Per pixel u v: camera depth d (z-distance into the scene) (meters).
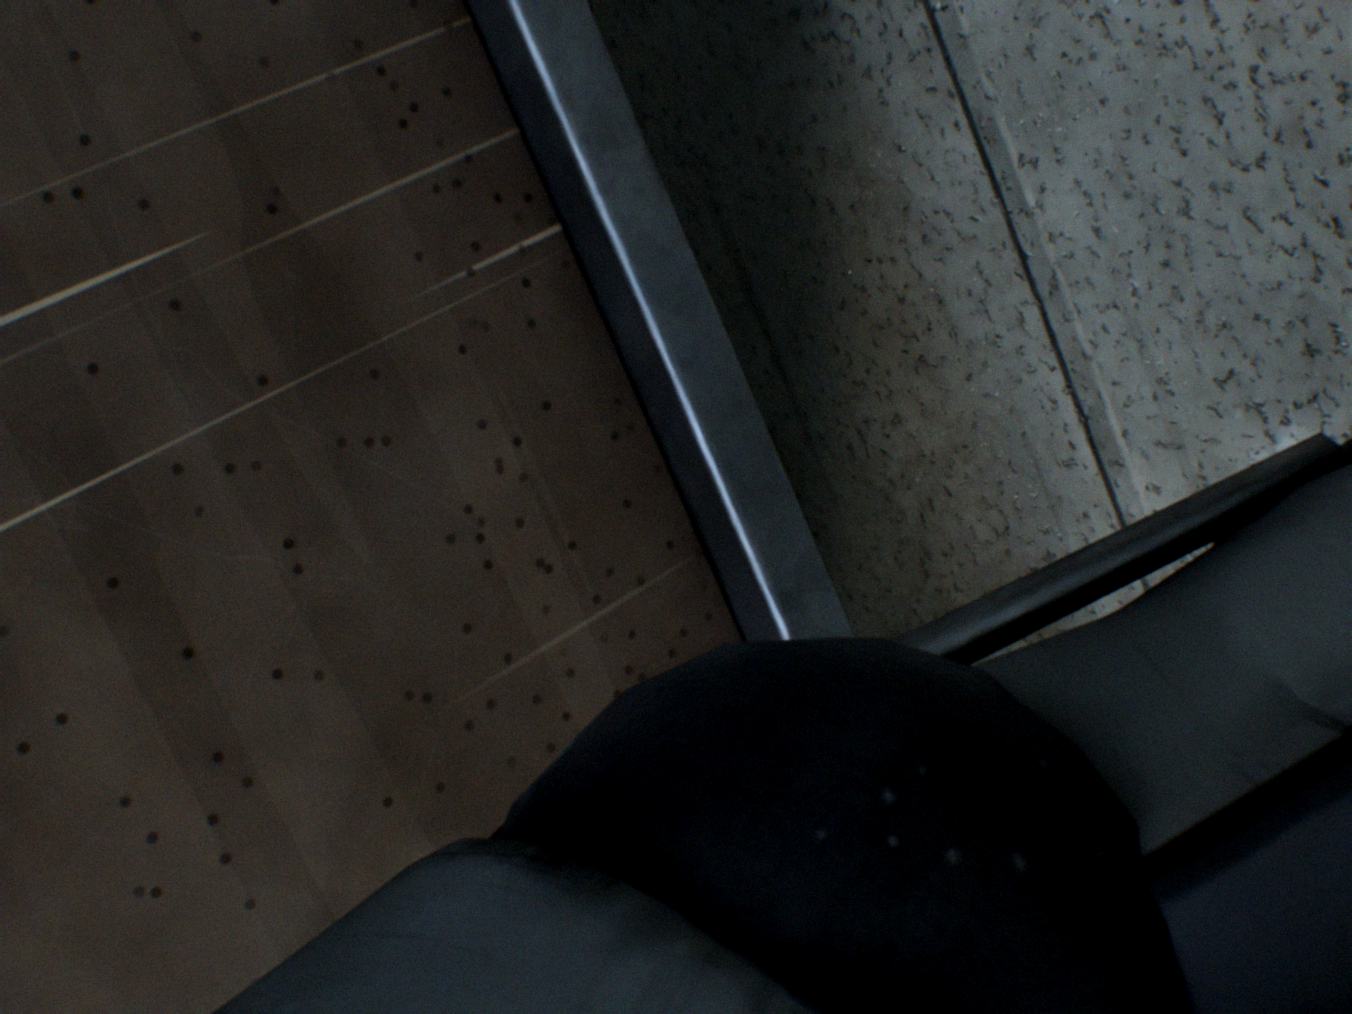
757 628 0.273
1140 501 0.354
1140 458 0.349
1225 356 0.320
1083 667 0.059
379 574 0.245
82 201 0.225
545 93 0.250
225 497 0.234
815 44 0.365
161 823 0.229
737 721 0.053
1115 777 0.057
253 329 0.237
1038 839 0.051
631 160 0.255
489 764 0.254
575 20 0.251
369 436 0.245
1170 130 0.307
